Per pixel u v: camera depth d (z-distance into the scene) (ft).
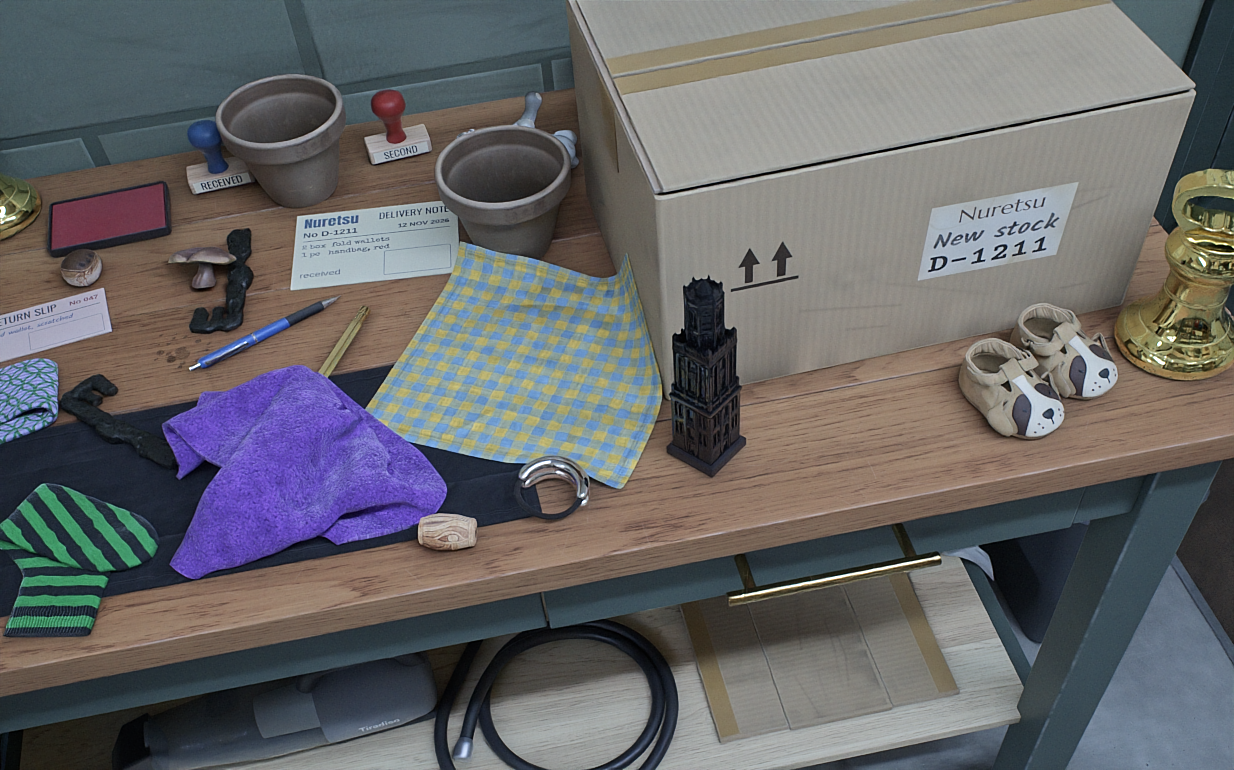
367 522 3.130
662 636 5.180
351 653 3.413
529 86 4.329
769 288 3.108
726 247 2.969
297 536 3.043
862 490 3.116
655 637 5.179
